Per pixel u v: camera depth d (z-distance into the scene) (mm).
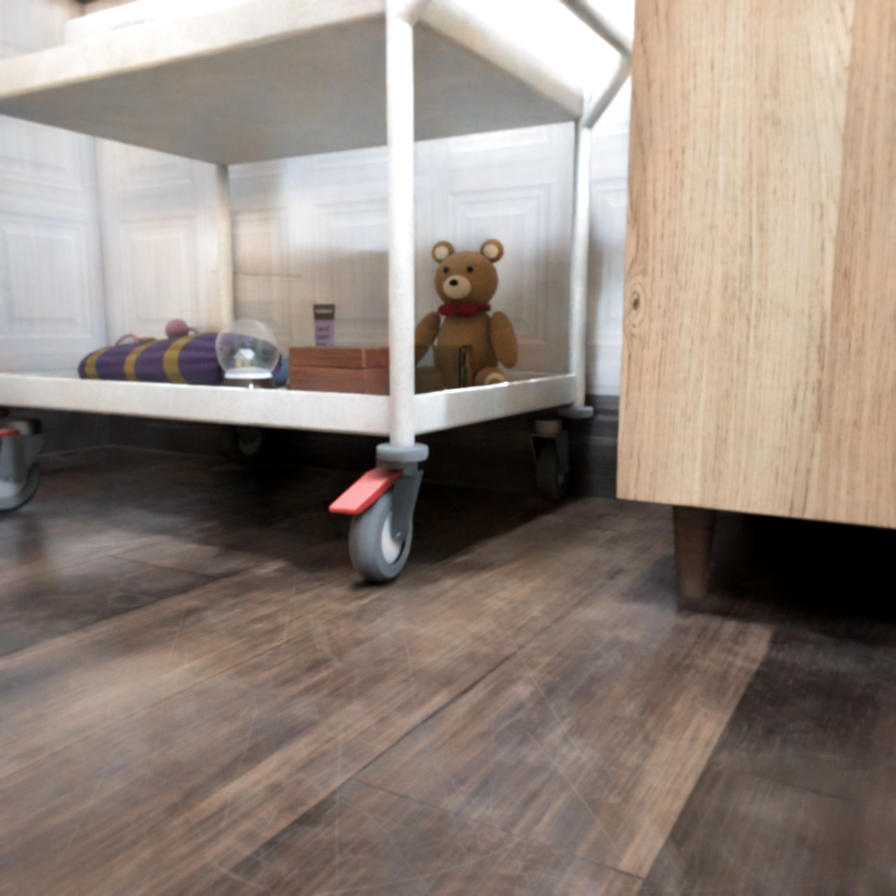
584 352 1229
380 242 1472
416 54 901
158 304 1770
